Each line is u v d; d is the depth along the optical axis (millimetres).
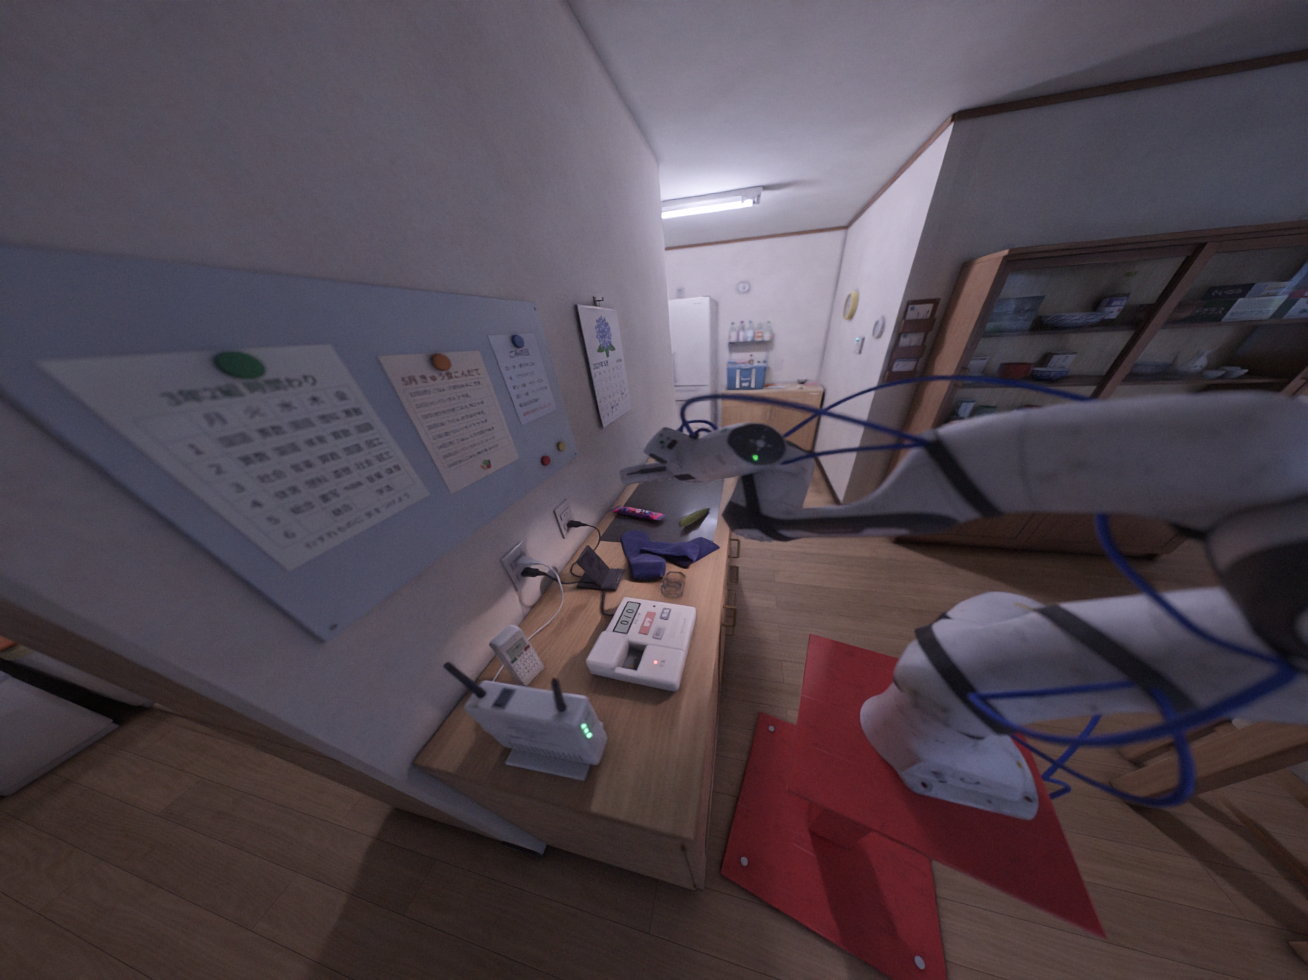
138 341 271
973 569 1922
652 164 1532
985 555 2026
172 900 919
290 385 361
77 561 255
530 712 440
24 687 1174
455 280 561
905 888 857
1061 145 1365
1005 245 1566
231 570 330
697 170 1726
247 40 321
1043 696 319
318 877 943
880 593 1795
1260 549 186
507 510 722
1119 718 1189
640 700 603
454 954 810
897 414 2116
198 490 305
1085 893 413
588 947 808
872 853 917
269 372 345
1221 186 1345
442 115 520
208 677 322
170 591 298
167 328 284
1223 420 191
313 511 388
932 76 1153
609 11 849
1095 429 224
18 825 1090
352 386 418
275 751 689
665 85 1117
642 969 776
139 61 267
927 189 1569
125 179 264
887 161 1759
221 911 895
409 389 489
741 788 1062
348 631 438
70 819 1097
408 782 535
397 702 509
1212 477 194
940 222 1568
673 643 666
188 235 295
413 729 537
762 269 3212
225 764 1220
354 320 417
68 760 1263
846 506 354
